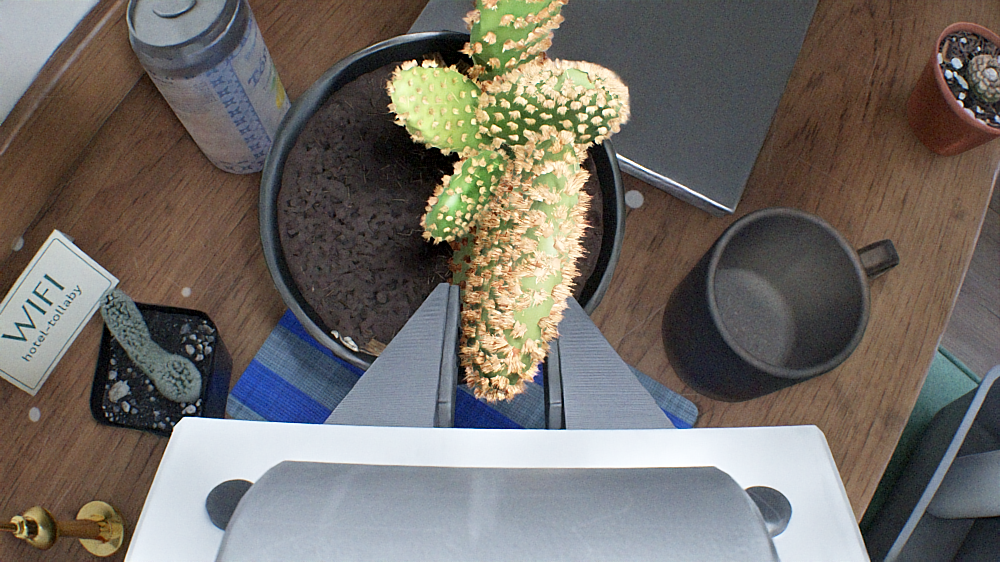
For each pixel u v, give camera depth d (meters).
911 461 0.683
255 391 0.417
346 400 0.121
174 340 0.375
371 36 0.486
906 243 0.464
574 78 0.128
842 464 0.422
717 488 0.057
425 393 0.123
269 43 0.482
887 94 0.496
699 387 0.417
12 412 0.404
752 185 0.469
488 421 0.419
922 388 0.722
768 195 0.468
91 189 0.447
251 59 0.359
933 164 0.482
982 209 0.475
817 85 0.494
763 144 0.478
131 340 0.346
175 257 0.438
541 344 0.117
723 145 0.457
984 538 0.632
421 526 0.051
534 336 0.112
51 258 0.387
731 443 0.085
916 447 0.704
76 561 0.382
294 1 0.492
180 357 0.335
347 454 0.082
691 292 0.373
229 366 0.410
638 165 0.451
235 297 0.433
